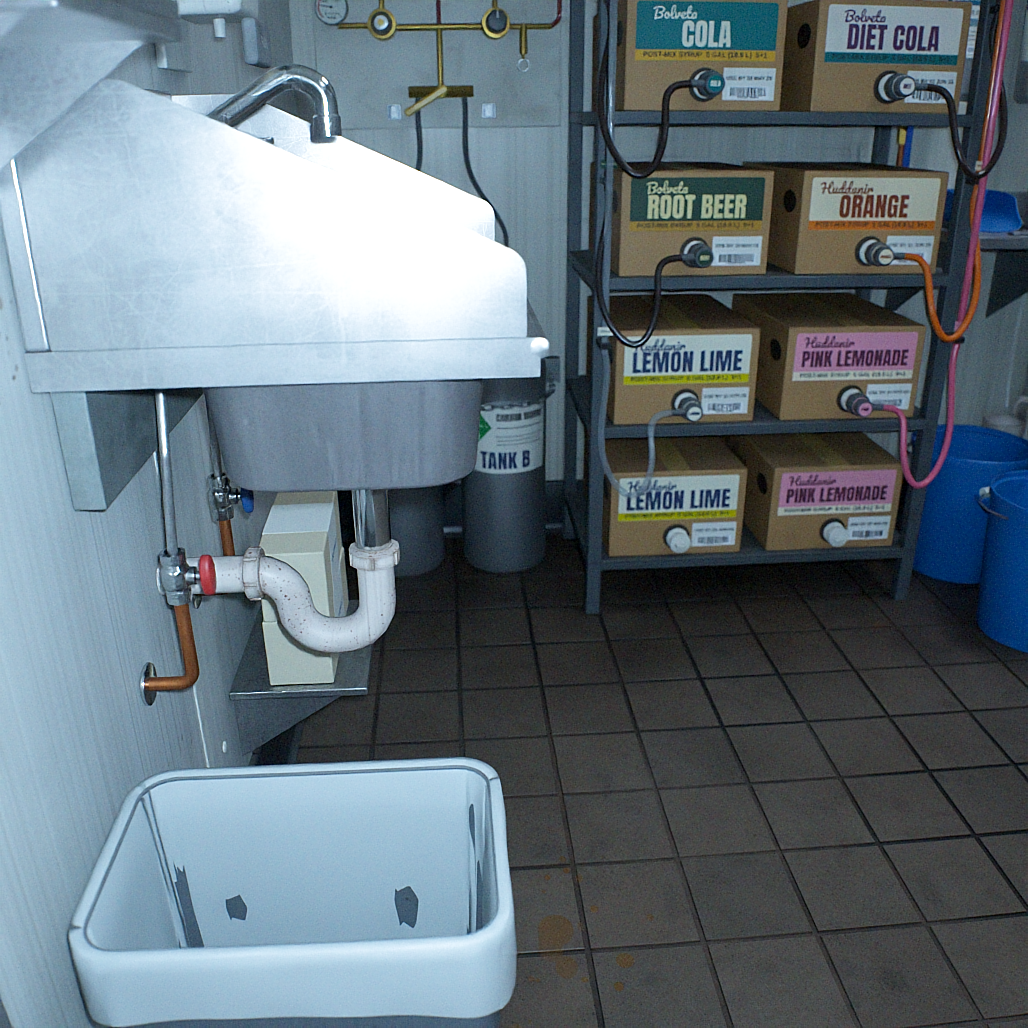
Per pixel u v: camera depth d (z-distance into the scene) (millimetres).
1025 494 1973
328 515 1302
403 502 2139
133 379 685
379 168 1038
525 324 690
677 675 1822
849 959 1193
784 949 1212
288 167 636
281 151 632
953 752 1584
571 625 2005
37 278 654
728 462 1993
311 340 684
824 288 2261
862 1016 1113
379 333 686
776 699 1741
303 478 774
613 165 1648
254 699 1280
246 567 965
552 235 2170
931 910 1264
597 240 1732
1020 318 2286
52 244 644
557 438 2368
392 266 667
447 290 677
